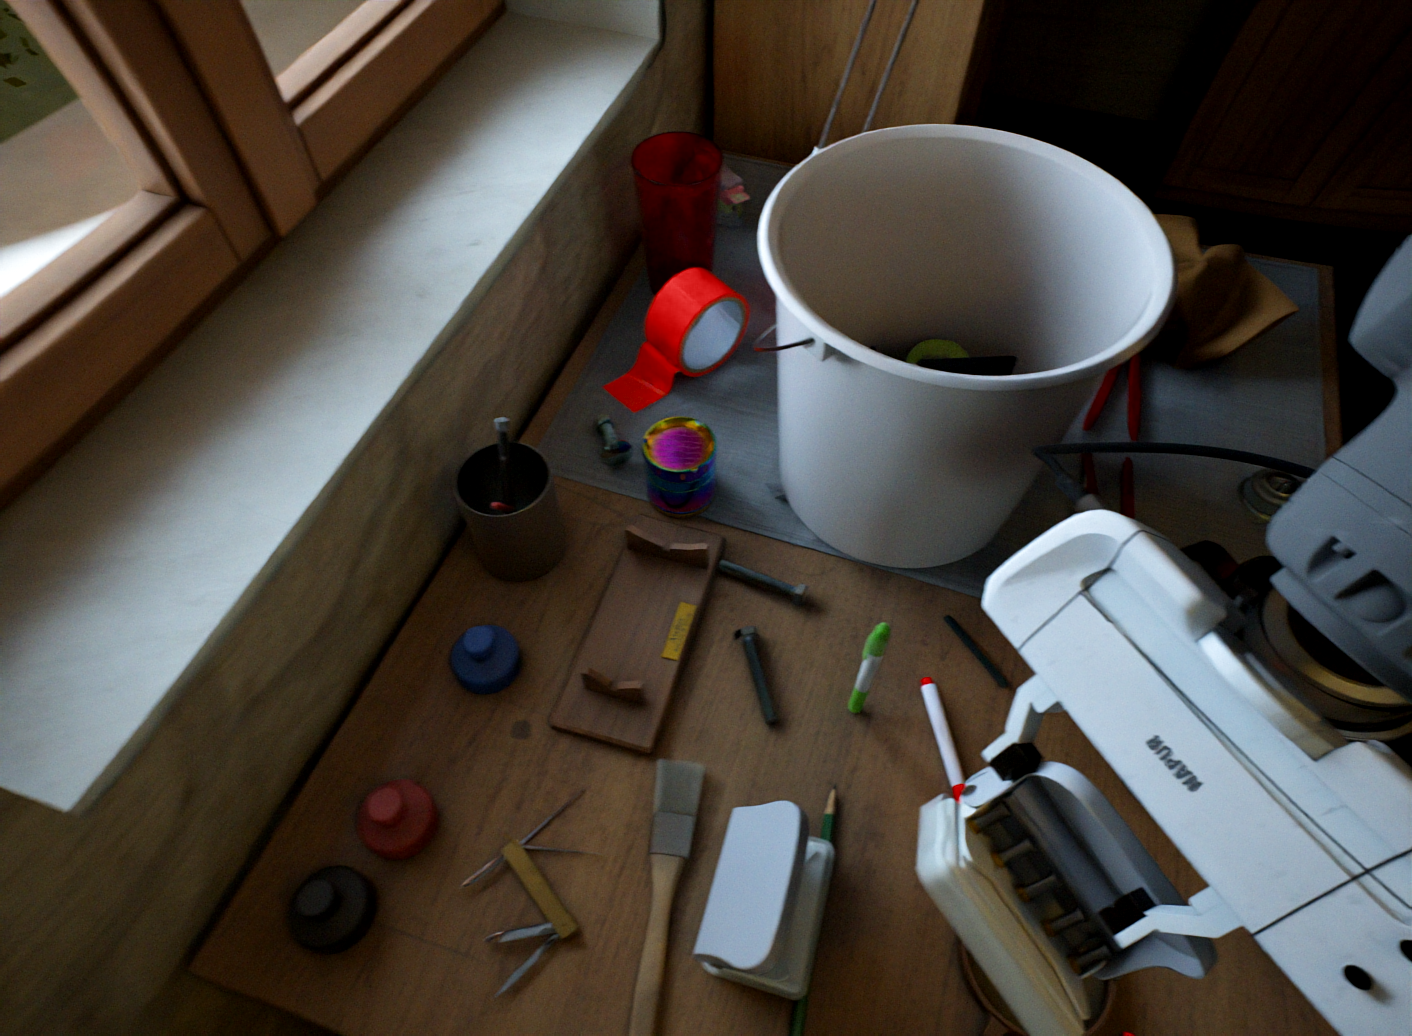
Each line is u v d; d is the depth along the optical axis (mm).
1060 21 2538
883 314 816
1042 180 684
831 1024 570
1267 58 2087
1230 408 870
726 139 1174
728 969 573
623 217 1014
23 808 465
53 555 600
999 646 724
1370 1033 302
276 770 666
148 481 635
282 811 691
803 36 1035
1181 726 344
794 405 678
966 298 788
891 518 697
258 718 621
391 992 582
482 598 751
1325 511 307
